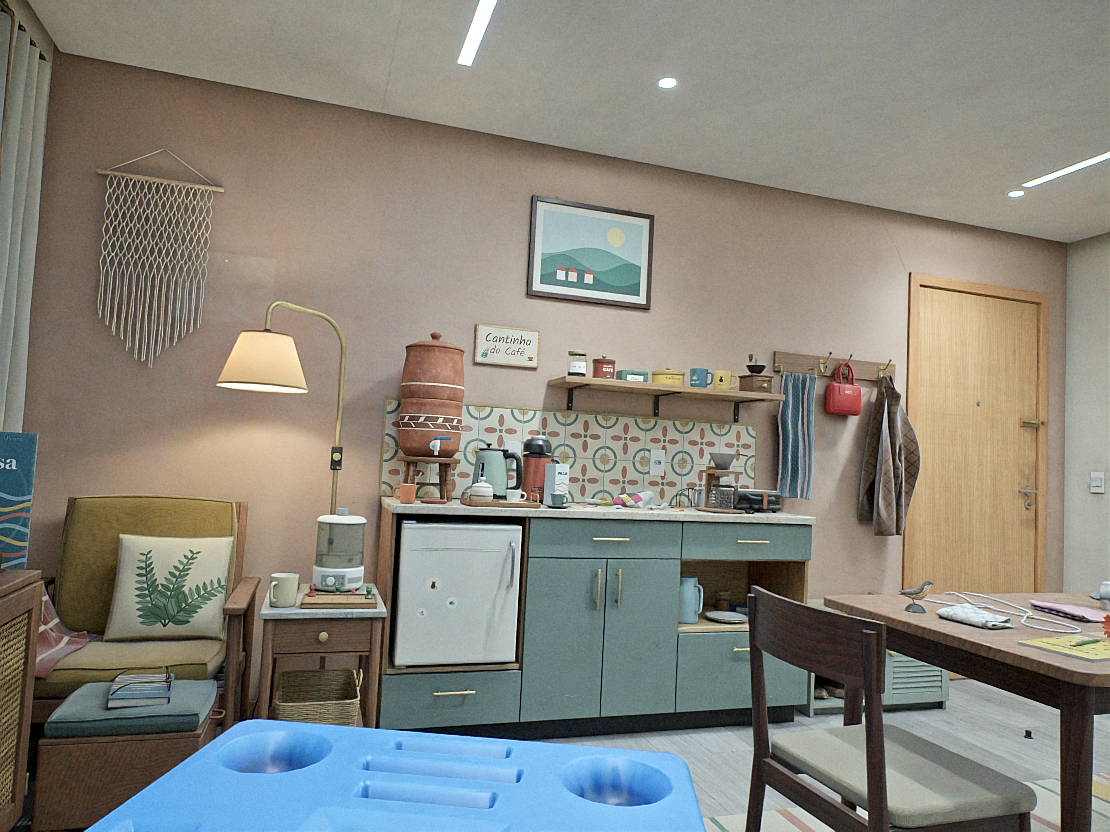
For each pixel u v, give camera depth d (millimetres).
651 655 2859
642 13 2288
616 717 2872
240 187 2899
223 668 2526
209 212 2861
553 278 3275
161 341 2773
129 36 2568
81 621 2432
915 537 3855
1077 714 1291
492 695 2660
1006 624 1584
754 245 3620
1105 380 4013
